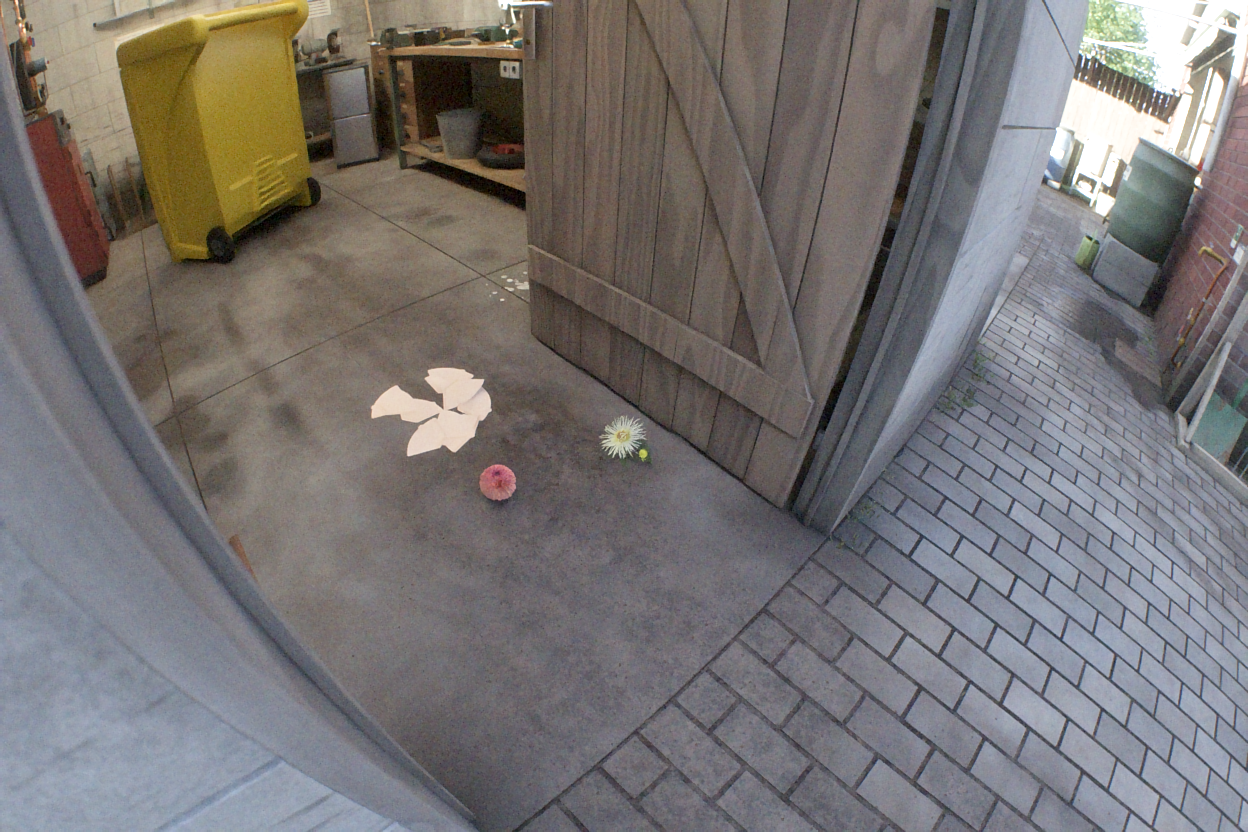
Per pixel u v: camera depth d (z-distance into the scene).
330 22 3.410
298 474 1.412
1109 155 4.604
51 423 0.104
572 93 1.191
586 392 1.683
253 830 0.272
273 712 0.229
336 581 1.180
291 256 2.446
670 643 1.103
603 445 1.505
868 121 0.740
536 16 1.127
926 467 1.487
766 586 1.202
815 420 1.141
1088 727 0.862
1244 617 0.963
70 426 0.116
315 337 1.901
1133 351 2.177
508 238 2.512
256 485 1.377
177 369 1.772
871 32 0.646
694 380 1.380
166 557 0.162
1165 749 0.761
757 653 1.086
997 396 1.763
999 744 0.880
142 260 2.607
